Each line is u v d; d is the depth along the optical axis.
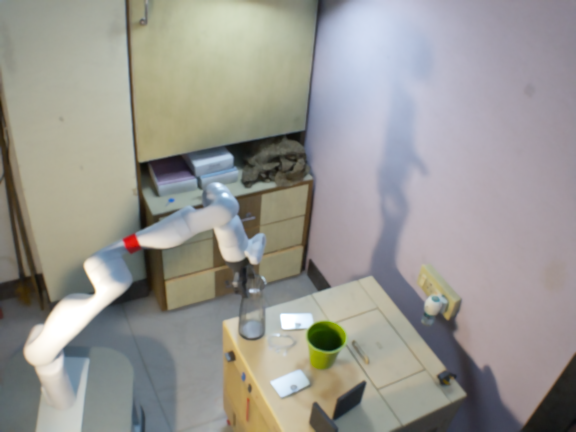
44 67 1.782
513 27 1.313
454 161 1.646
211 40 2.001
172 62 1.986
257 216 2.421
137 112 2.040
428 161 1.758
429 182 1.776
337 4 2.012
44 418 1.696
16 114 1.828
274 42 2.116
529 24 1.263
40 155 1.959
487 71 1.438
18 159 1.927
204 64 2.046
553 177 1.312
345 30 2.007
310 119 2.402
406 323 1.811
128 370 1.901
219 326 2.472
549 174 1.322
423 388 1.615
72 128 1.959
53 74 1.811
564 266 1.331
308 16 2.110
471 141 1.560
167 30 1.906
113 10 1.778
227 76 2.116
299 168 2.368
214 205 1.376
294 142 2.427
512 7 1.297
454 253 1.735
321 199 2.471
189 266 2.419
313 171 2.482
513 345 1.557
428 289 1.839
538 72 1.279
